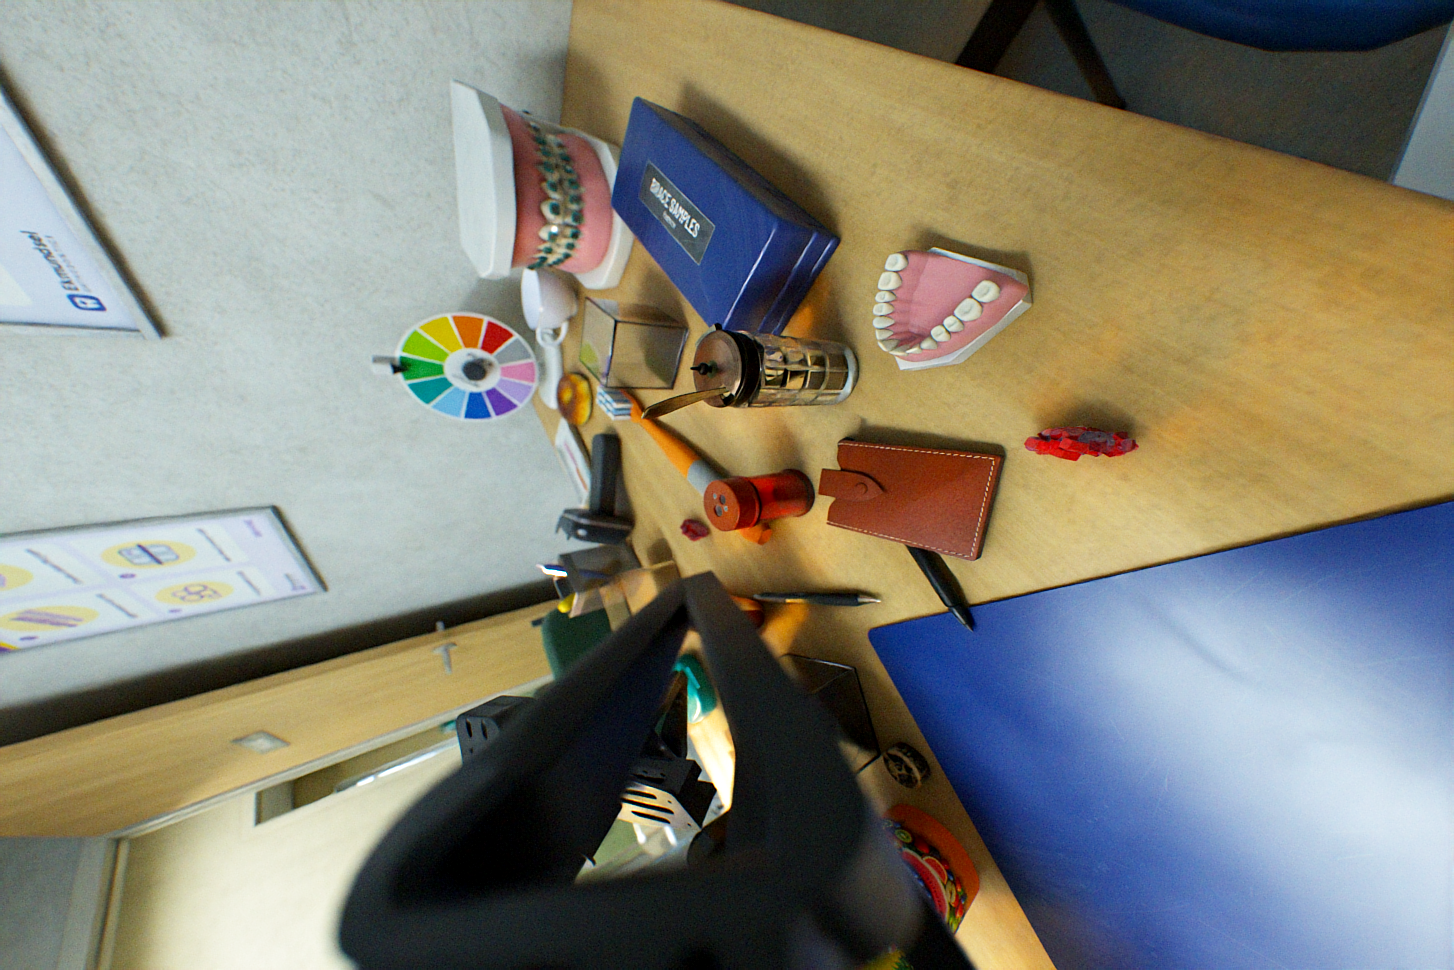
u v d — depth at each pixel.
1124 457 0.184
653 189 0.334
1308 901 0.162
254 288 0.595
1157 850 0.196
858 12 0.638
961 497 0.229
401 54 0.484
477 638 1.496
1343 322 0.137
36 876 1.422
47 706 1.091
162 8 0.400
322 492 0.922
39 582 0.804
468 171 0.450
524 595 1.784
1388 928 0.148
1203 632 0.172
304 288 0.619
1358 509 0.141
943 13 0.689
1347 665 0.146
